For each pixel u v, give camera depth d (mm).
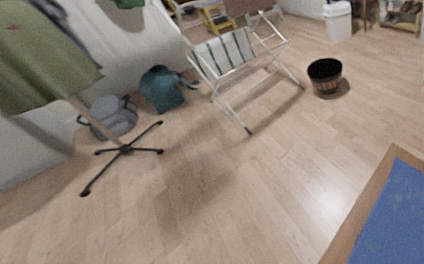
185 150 1245
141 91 1531
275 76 1862
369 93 1536
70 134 1427
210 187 1033
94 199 1037
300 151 1162
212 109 1550
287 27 2952
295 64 2015
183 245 835
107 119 1334
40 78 837
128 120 1428
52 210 1009
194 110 1560
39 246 881
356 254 255
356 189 958
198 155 1205
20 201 1065
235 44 1645
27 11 844
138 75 1833
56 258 839
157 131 1406
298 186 995
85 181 1129
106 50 1642
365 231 274
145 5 1608
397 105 1401
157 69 1770
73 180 1142
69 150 1320
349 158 1096
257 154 1172
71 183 1127
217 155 1192
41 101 856
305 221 867
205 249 817
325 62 1684
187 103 1643
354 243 265
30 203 1051
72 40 1468
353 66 1882
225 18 2971
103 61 1644
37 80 838
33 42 840
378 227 277
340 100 1500
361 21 2845
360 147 1147
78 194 1068
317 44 2362
